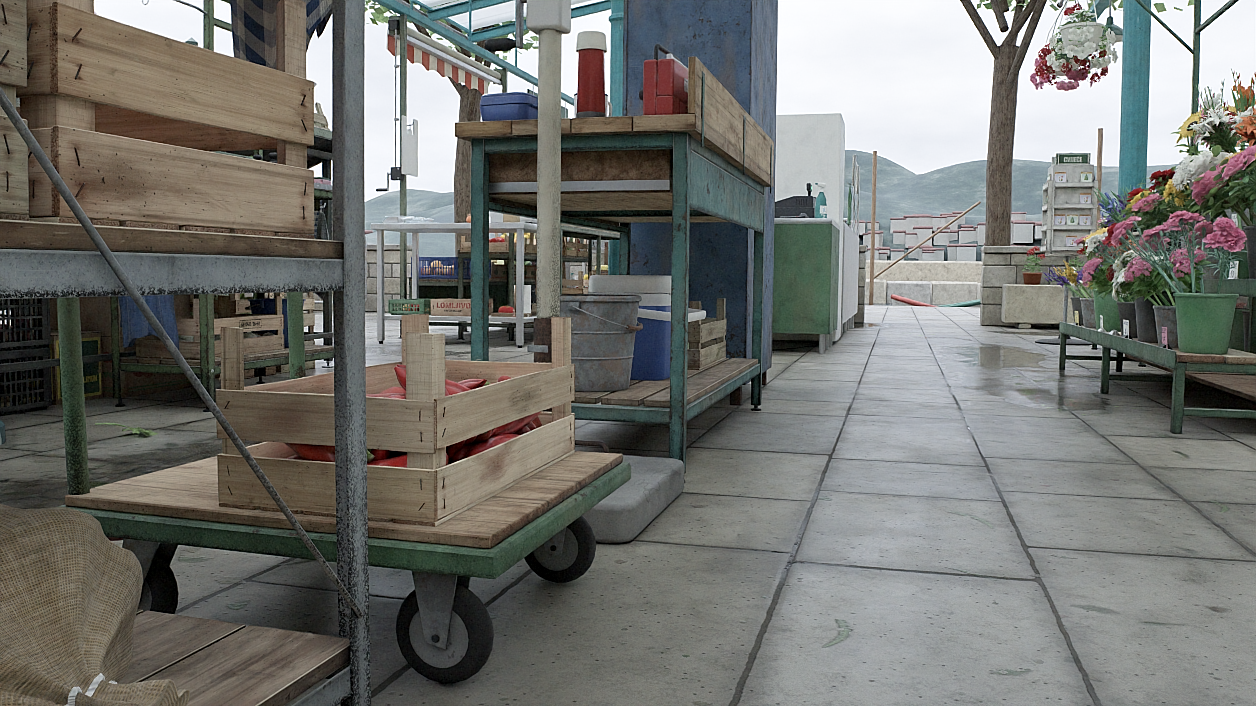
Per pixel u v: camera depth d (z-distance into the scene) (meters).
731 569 1.648
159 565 1.268
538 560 1.559
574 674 1.202
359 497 0.964
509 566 1.098
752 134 3.086
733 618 1.409
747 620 1.401
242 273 0.784
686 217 2.283
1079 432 3.169
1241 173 3.049
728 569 1.648
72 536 0.752
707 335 3.257
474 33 11.910
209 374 3.406
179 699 0.680
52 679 0.653
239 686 0.864
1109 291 4.127
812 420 3.395
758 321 3.601
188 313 4.110
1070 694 1.144
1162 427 3.289
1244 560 1.698
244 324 3.690
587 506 1.373
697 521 1.972
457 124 2.386
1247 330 4.340
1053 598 1.499
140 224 0.704
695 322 3.145
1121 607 1.454
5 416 3.237
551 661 1.243
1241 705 1.105
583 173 2.403
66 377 1.224
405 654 1.167
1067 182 7.517
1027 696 1.140
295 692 0.882
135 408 3.482
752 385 3.623
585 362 2.498
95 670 0.695
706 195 2.511
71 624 0.698
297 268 0.857
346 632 0.994
